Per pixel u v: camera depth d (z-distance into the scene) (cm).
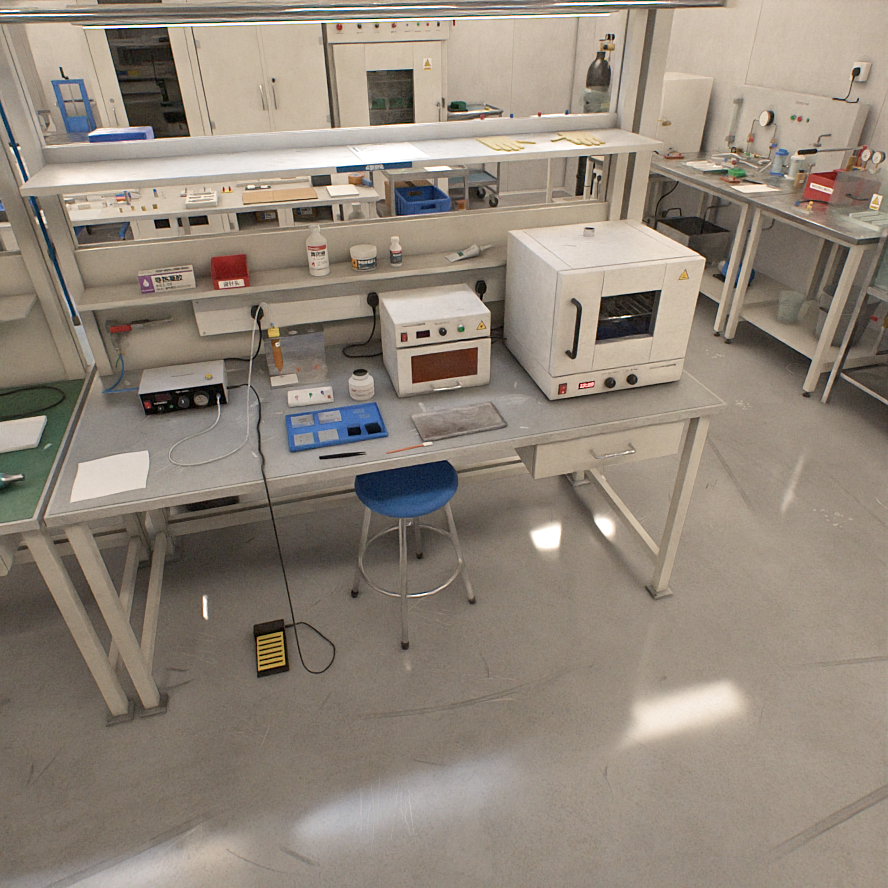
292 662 210.7
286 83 499.0
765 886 155.6
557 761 182.0
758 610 225.5
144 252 191.0
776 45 409.8
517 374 202.4
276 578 241.6
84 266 188.8
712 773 178.5
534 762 181.8
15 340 194.9
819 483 283.4
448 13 142.3
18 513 150.4
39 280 186.3
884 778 176.6
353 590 231.5
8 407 190.5
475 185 648.1
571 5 147.1
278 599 233.1
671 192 538.3
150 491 156.5
